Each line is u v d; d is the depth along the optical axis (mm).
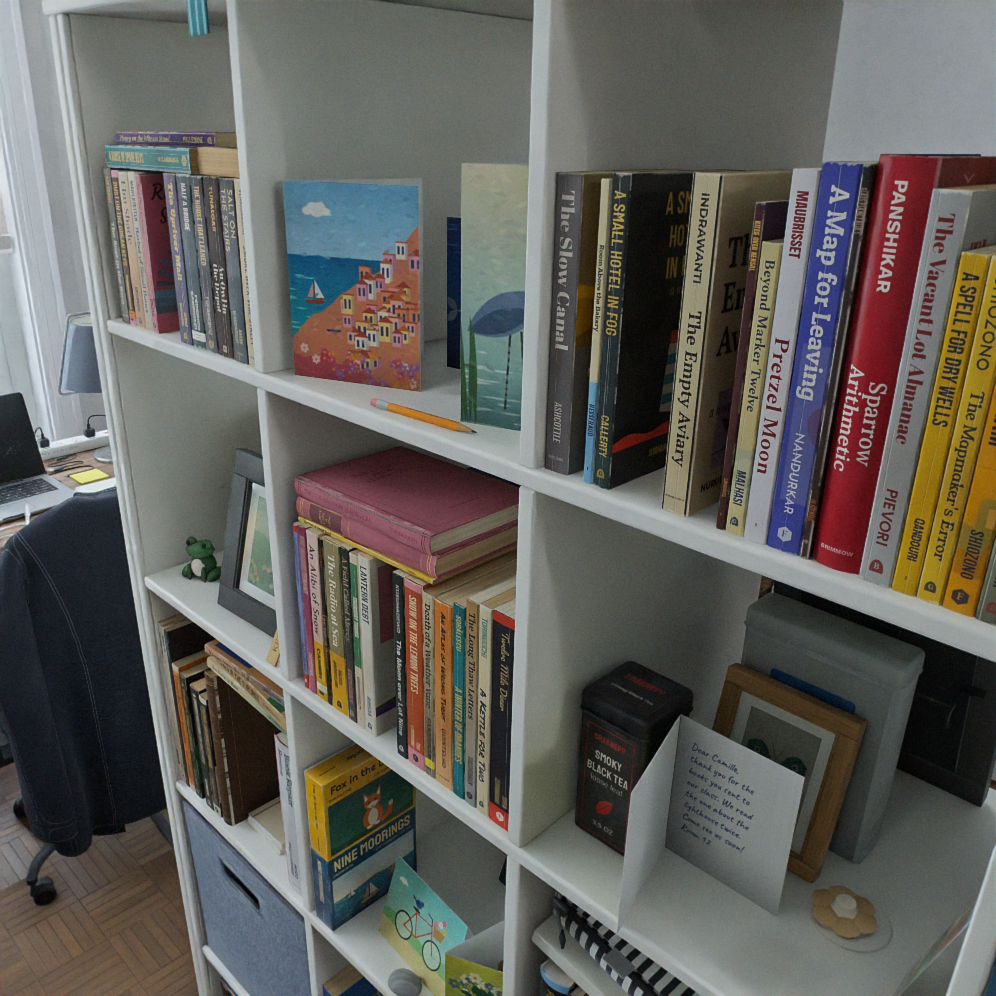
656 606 825
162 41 1040
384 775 1096
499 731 763
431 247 968
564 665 740
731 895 732
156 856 2189
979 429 430
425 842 1255
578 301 585
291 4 775
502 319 693
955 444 440
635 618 803
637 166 624
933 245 422
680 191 569
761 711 768
